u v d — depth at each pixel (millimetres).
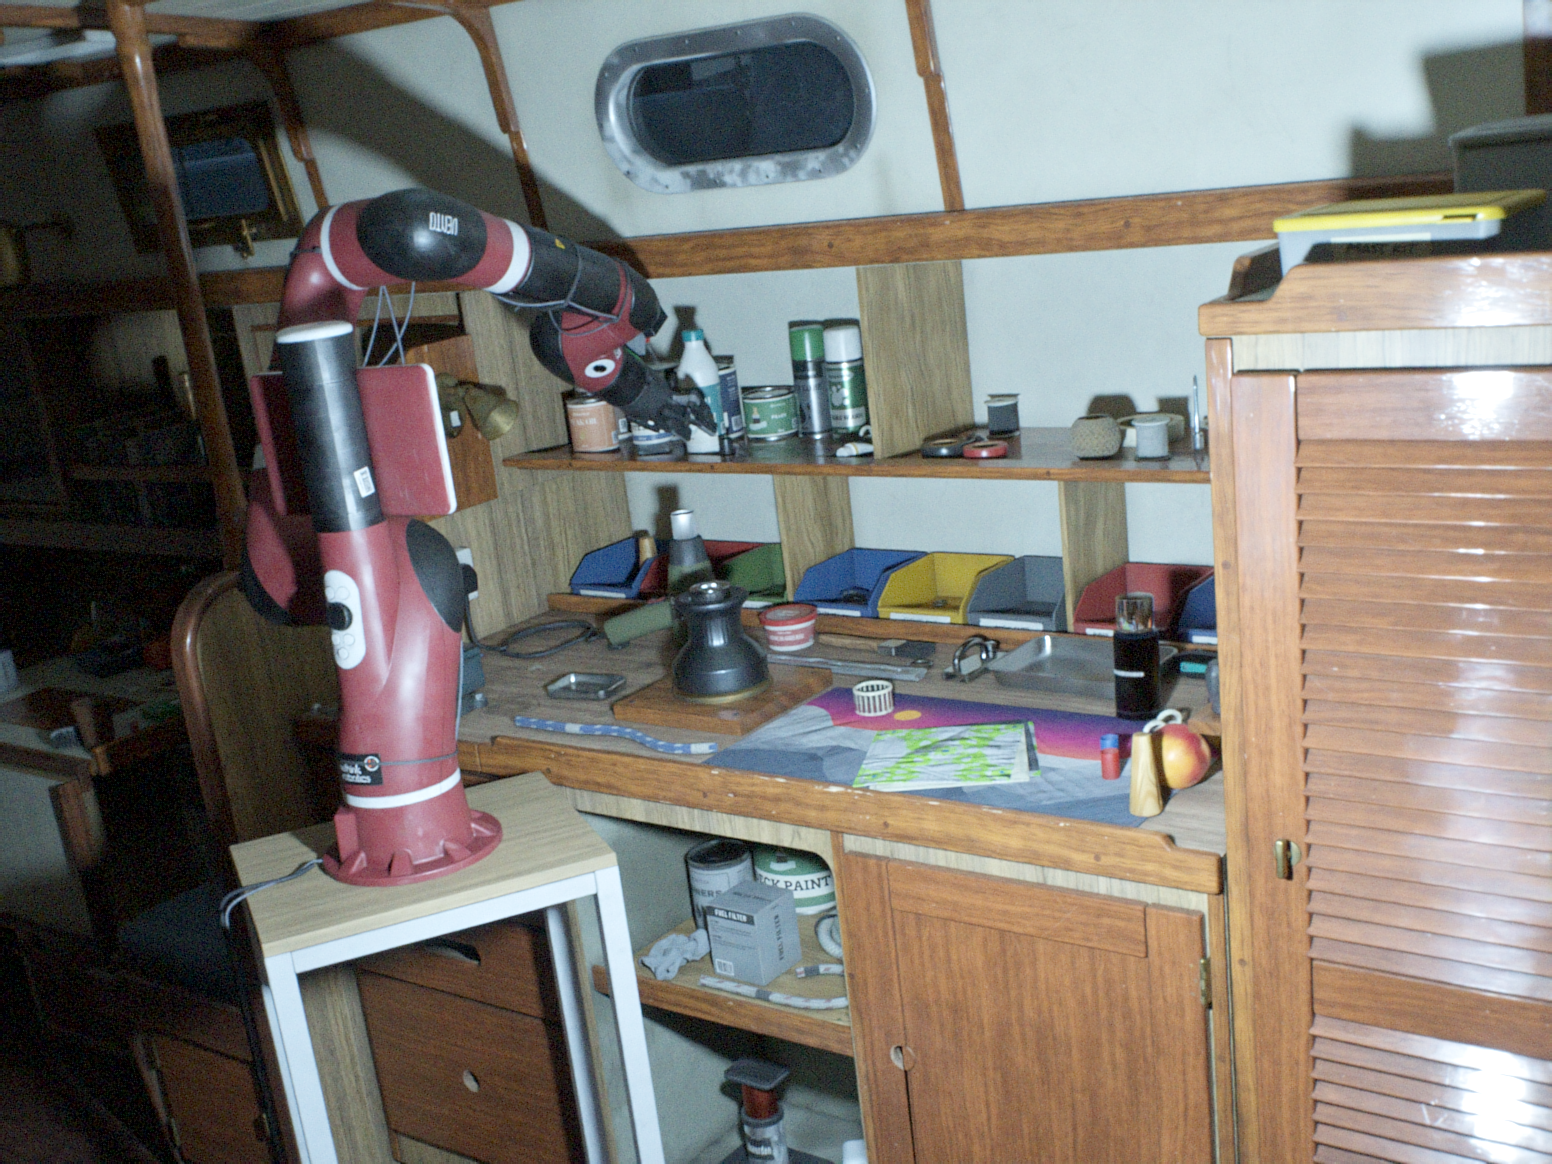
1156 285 2537
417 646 2011
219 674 2613
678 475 3184
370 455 1966
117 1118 3439
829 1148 2791
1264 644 1728
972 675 2472
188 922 3022
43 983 3693
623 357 2562
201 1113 3032
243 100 2973
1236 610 1746
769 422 2899
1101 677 2418
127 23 2387
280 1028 1948
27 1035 3831
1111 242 2165
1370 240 1590
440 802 2055
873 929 2151
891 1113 2231
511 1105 2706
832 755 2263
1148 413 2606
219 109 3008
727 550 3128
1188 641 2461
